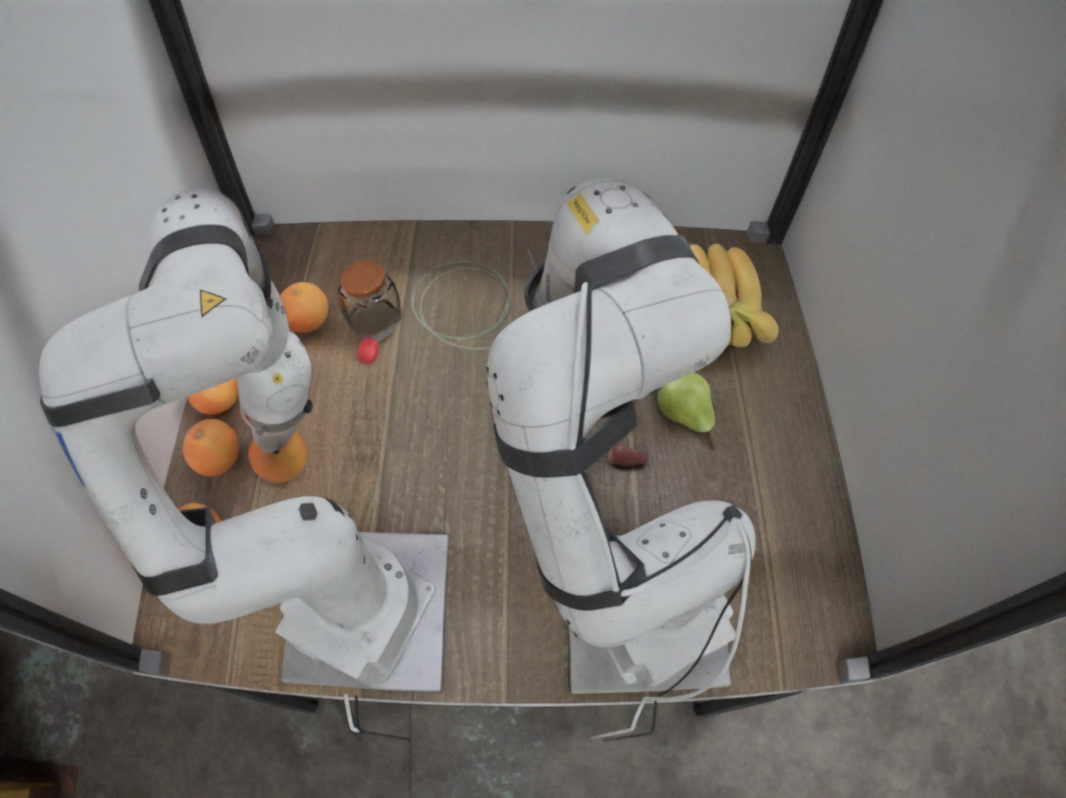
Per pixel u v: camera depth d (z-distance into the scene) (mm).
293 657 693
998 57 470
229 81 799
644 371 405
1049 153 427
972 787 1198
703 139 909
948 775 1216
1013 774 1207
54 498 564
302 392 652
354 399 883
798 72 791
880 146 713
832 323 881
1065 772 1204
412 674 691
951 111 557
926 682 1336
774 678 705
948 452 604
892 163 690
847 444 836
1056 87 410
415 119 883
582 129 901
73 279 589
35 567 525
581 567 433
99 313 372
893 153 685
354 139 909
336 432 856
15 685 1255
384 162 951
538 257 1023
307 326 898
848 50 720
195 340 377
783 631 734
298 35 748
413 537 773
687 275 416
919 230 647
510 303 974
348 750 1260
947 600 585
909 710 1303
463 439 856
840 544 791
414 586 738
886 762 1244
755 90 825
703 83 822
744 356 937
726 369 924
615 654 696
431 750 1270
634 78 821
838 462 852
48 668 1286
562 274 485
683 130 896
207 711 1279
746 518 506
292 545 478
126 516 410
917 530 656
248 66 781
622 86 834
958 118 547
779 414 888
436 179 984
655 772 1254
